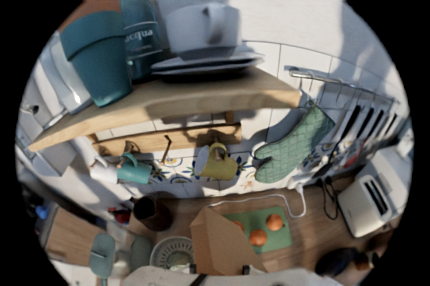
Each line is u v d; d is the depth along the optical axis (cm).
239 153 39.8
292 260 34.9
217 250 18.4
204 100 9.9
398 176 22.4
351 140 38.5
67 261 41.9
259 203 55.9
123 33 8.4
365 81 20.4
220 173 30.7
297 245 38.9
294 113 30.2
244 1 13.6
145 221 37.2
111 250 23.0
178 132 31.1
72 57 6.1
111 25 6.5
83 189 61.1
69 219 64.0
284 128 33.7
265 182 40.5
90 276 55.6
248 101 10.1
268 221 46.9
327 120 23.8
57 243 41.6
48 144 11.0
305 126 25.3
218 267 13.4
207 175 30.1
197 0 13.4
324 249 34.0
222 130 31.4
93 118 9.8
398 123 29.9
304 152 31.2
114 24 6.7
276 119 31.6
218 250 18.6
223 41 10.0
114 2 5.2
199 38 9.5
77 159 39.8
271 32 17.7
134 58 13.8
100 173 30.5
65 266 37.0
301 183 52.8
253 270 13.1
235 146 37.8
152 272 10.2
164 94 10.5
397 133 37.2
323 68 20.9
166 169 43.8
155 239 46.1
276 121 32.0
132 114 10.1
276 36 18.2
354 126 33.1
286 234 42.9
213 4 6.1
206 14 7.7
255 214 51.6
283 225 46.6
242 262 18.0
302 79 23.6
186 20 8.2
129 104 10.1
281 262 35.4
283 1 12.6
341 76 21.3
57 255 35.6
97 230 93.6
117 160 39.8
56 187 65.3
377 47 12.0
